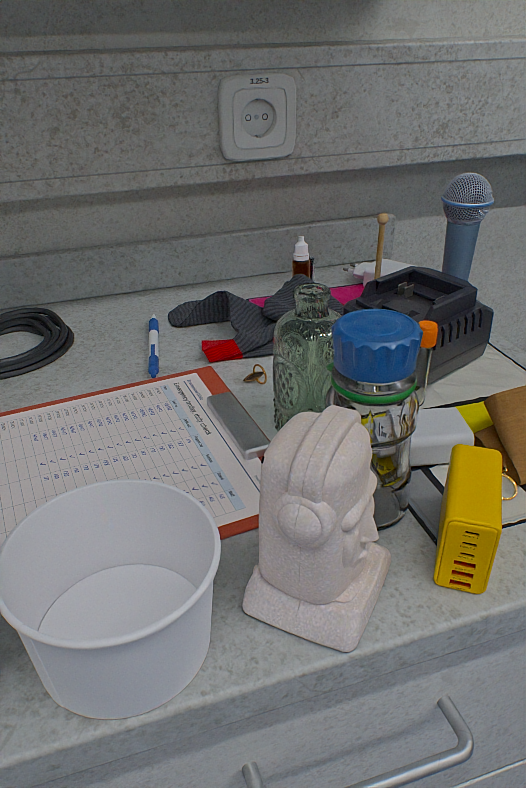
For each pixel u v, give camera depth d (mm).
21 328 702
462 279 613
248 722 379
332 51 681
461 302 587
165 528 387
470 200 622
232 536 437
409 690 420
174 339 686
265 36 711
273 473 330
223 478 482
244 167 714
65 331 676
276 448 333
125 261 771
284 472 326
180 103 660
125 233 772
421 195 872
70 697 319
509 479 470
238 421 529
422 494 470
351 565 357
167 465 496
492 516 364
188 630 316
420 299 615
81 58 612
